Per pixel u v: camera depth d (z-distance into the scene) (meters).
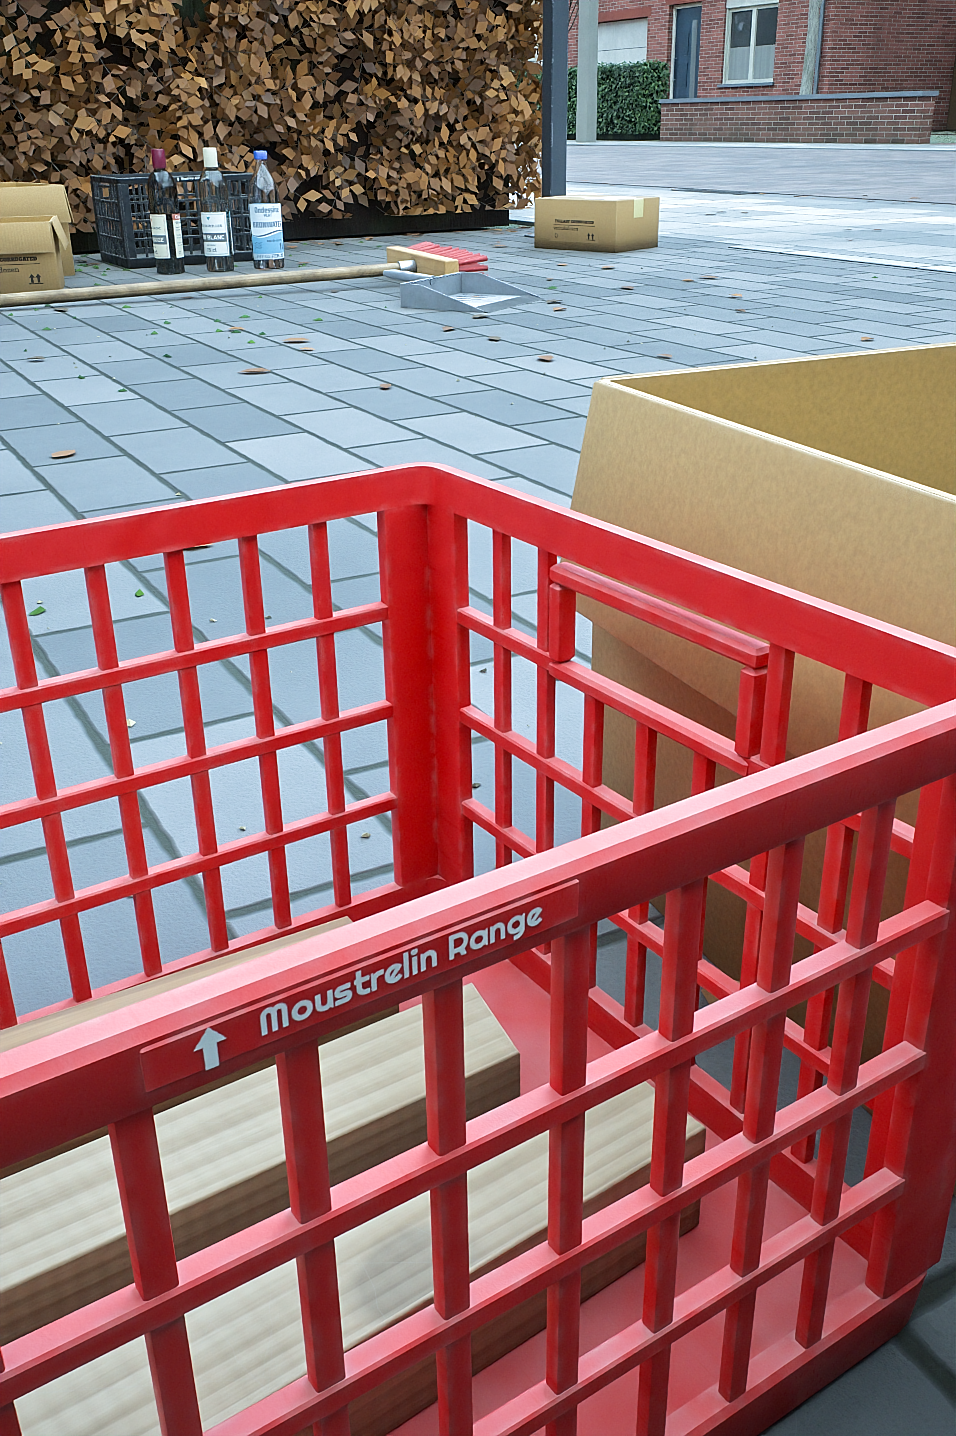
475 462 1.498
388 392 1.888
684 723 0.451
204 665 0.952
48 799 0.504
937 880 0.341
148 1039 0.209
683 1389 0.392
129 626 1.028
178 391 1.921
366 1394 0.367
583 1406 0.388
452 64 4.359
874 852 0.313
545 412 1.744
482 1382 0.396
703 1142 0.433
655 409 0.555
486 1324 0.392
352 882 0.678
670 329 2.396
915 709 0.421
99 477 1.462
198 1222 0.408
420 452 1.547
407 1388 0.378
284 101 4.117
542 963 0.568
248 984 0.219
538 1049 0.536
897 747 0.300
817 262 3.415
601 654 0.653
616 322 2.487
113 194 3.499
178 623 0.509
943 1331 0.423
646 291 2.914
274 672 0.938
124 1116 0.213
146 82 3.975
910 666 0.358
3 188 3.233
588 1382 0.322
